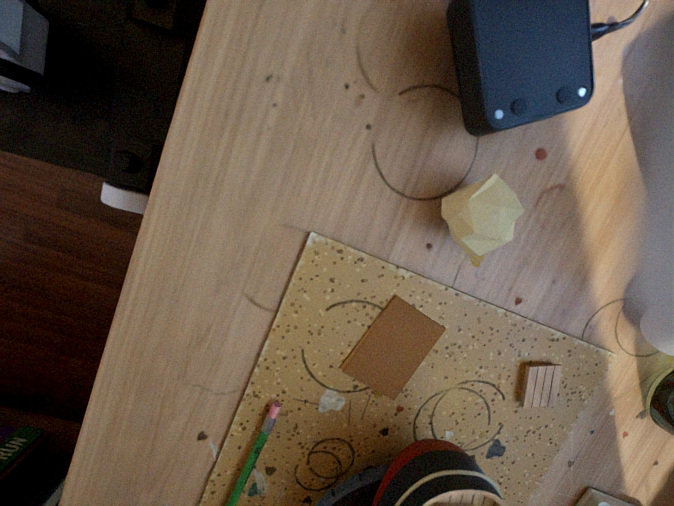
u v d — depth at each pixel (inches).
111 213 34.70
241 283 8.28
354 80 7.63
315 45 7.37
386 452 9.81
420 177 8.31
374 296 8.70
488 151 8.40
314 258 8.27
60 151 27.07
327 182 8.03
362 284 8.59
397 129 7.99
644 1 6.61
